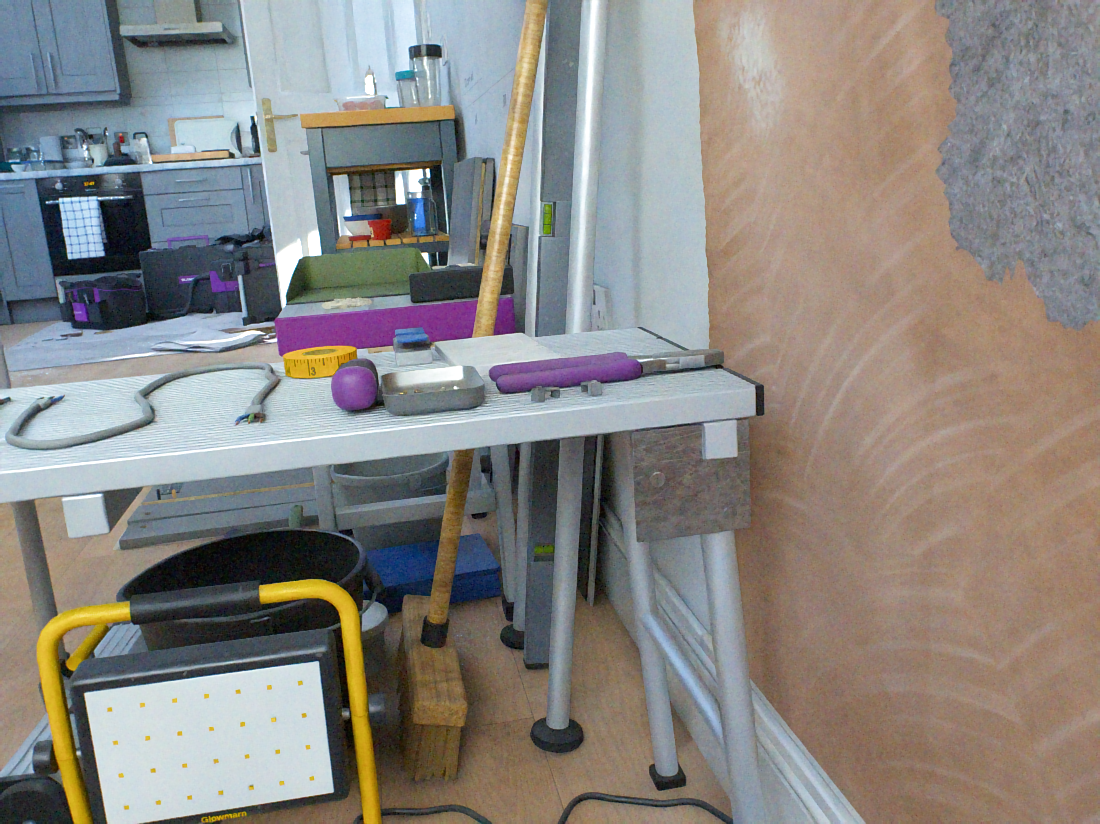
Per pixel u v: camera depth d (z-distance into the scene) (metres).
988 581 0.546
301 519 1.769
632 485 0.945
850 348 0.676
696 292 0.985
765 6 0.751
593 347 0.847
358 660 0.812
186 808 0.799
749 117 0.805
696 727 1.094
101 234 5.835
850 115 0.641
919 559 0.616
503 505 1.421
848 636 0.728
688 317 1.019
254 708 0.791
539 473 1.233
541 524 1.249
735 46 0.818
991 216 0.508
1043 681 0.508
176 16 6.008
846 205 0.659
